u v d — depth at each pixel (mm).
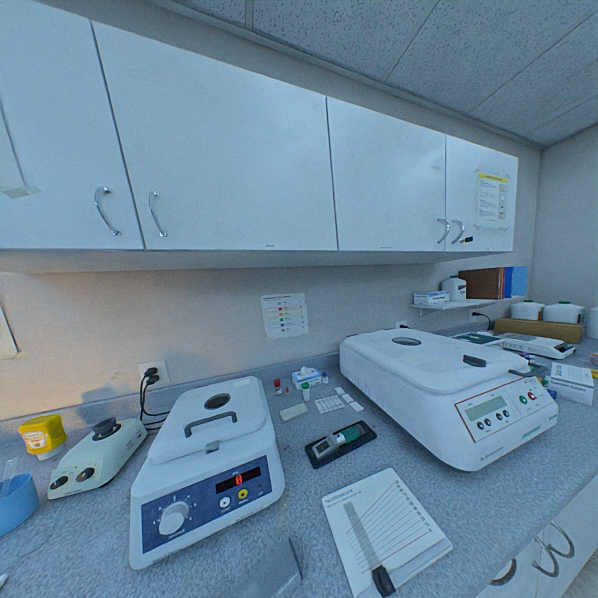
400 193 521
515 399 387
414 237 557
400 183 518
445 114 962
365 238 498
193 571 258
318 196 439
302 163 418
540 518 291
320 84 726
